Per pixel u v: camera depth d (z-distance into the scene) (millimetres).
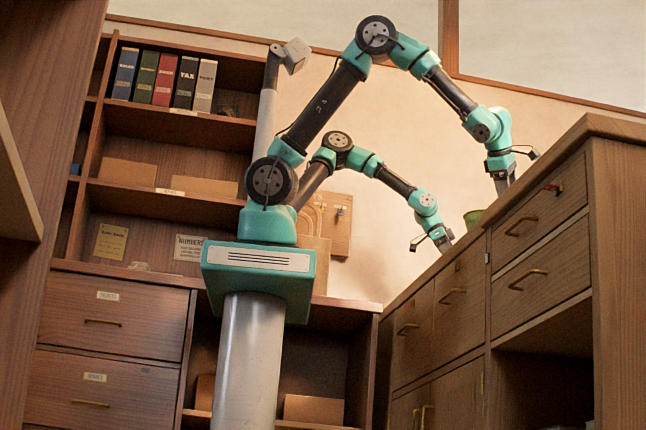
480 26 4031
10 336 838
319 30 4193
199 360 2889
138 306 2564
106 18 3304
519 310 1701
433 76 2067
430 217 2751
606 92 4489
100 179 2789
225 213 2941
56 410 2399
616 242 1410
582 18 3873
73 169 2792
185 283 2608
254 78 3199
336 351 3000
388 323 2777
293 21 4135
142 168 2895
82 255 2941
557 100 3624
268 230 2054
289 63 2512
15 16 972
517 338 1726
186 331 2569
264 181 2063
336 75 2096
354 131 3355
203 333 2926
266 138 2389
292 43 2498
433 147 3402
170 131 3069
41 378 2423
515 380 1819
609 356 1329
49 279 2536
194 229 3063
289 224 2084
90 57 972
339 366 2982
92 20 990
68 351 2474
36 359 2440
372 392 2618
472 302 1993
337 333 3023
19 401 816
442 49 3610
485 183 3392
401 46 2055
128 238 2999
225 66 3130
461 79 3543
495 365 1822
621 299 1372
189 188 2894
